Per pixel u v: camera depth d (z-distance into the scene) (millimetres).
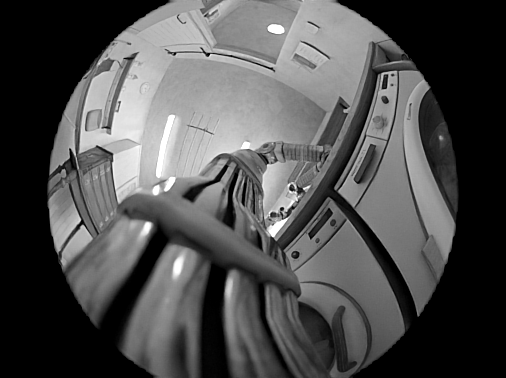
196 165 1938
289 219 473
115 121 721
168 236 72
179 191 97
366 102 224
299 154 549
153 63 638
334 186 383
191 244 67
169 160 1871
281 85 1359
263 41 897
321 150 487
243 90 1413
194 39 449
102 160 330
